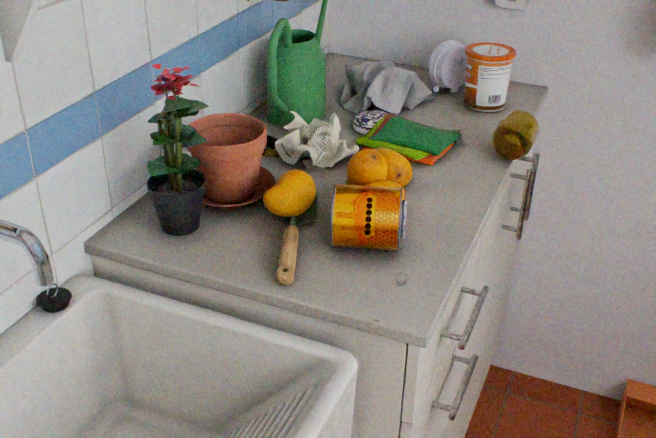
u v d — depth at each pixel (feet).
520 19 5.905
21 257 3.638
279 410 3.590
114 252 3.996
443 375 4.416
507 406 7.152
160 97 4.434
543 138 6.294
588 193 6.367
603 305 6.816
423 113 5.564
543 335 7.224
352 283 3.777
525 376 7.502
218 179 4.263
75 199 3.920
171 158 3.965
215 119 4.484
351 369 3.444
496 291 6.101
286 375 3.684
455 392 5.099
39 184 3.645
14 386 3.514
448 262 3.943
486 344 6.286
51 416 3.814
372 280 3.801
